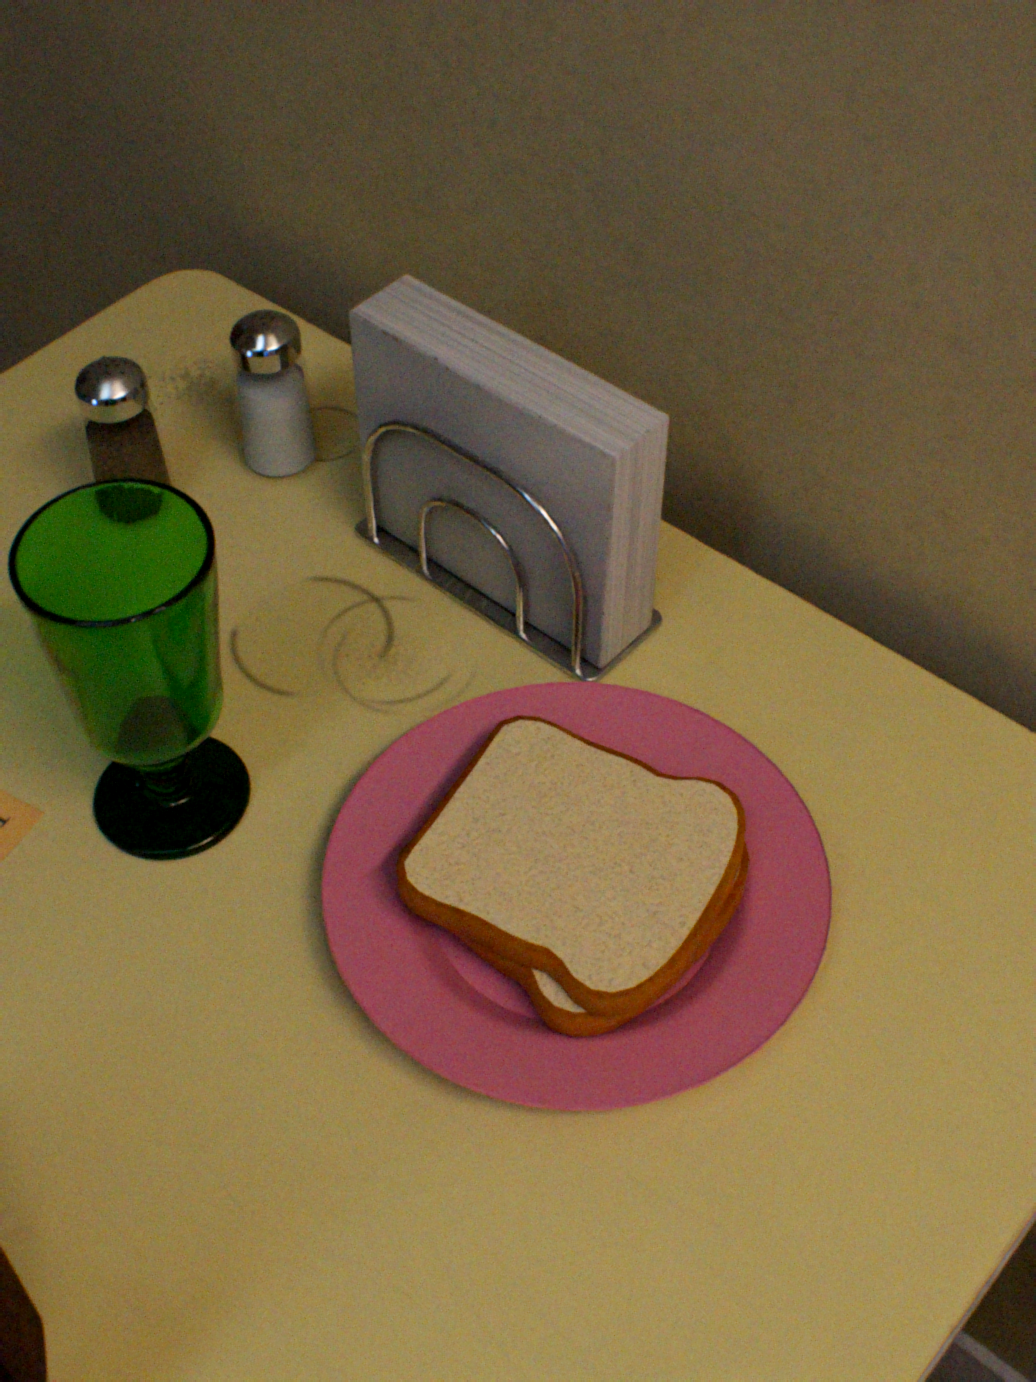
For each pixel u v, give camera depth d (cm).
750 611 77.0
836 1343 55.2
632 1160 59.7
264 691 74.0
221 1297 56.4
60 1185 59.0
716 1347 55.2
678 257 74.0
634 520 68.9
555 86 72.7
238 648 75.7
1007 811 69.6
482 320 70.5
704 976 63.5
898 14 58.7
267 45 84.8
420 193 83.6
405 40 77.5
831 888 64.7
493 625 76.4
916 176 62.5
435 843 63.9
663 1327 55.7
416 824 67.5
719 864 63.2
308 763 71.4
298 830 69.2
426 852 63.6
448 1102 61.2
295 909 66.7
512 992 63.6
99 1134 60.3
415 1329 55.7
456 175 80.9
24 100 105.1
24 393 87.6
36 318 122.9
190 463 83.8
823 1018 63.3
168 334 90.7
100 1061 62.3
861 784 70.5
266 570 78.9
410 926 64.6
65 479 83.1
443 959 64.3
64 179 107.6
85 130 102.1
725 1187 59.0
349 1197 58.8
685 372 78.2
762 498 79.8
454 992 62.7
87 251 111.3
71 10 95.1
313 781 70.8
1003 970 64.6
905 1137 60.1
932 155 61.4
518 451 68.6
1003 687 76.0
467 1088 61.6
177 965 65.0
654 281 76.0
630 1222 58.1
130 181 102.1
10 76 104.5
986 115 58.8
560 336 82.9
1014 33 55.9
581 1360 55.0
